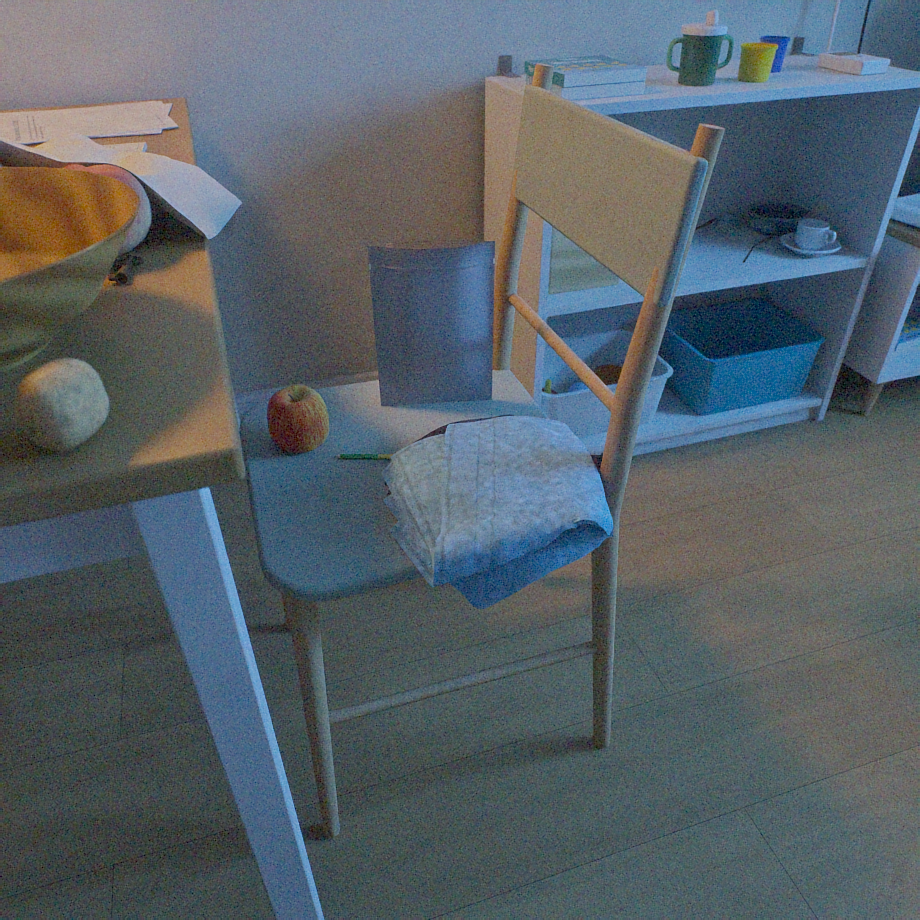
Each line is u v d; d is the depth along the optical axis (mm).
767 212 1726
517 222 953
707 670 1191
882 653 1214
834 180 1584
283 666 1208
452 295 896
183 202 720
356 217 1481
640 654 1219
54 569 473
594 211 758
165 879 941
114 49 1206
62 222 574
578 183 784
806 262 1525
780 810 1004
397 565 751
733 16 1490
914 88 1367
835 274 1631
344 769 1060
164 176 724
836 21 1564
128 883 938
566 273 1394
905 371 1687
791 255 1557
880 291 1614
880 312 1625
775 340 1806
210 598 509
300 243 1475
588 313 1744
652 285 672
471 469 771
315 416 884
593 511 710
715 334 1854
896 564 1380
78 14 1166
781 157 1670
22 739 1106
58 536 460
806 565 1380
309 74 1313
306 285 1527
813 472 1610
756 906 907
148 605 1320
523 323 1438
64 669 1209
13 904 919
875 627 1259
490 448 802
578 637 1249
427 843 974
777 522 1479
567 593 1331
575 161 786
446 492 754
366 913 906
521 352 1479
